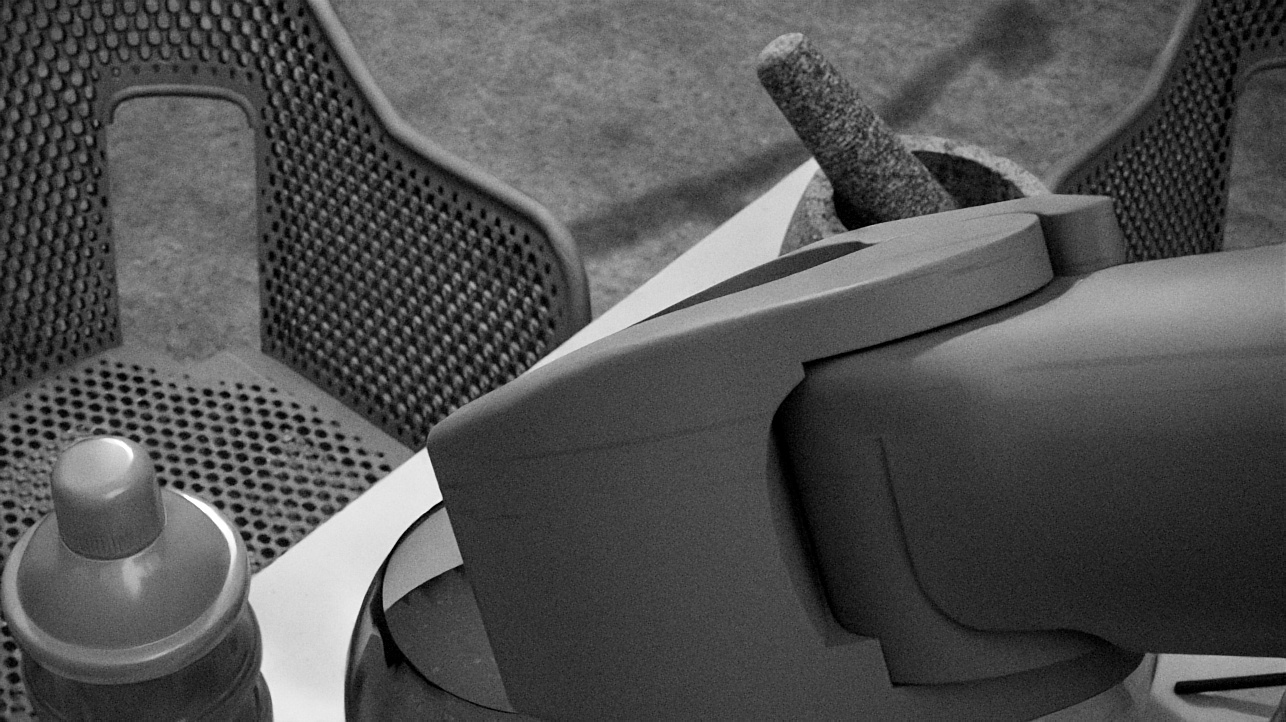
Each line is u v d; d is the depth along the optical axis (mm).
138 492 536
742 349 307
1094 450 270
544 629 341
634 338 317
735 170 2304
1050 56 2555
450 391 1970
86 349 1317
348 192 1233
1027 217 319
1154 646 285
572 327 1134
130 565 544
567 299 1135
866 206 837
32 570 552
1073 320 284
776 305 304
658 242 2184
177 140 2304
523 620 344
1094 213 313
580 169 2291
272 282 1302
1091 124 2427
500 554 343
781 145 2351
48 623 546
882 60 2522
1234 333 258
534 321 2064
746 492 312
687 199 2253
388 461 1248
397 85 2419
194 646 551
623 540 323
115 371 1304
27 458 1234
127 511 535
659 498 318
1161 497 262
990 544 288
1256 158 2387
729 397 309
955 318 301
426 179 1195
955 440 288
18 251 2119
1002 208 340
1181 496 259
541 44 2512
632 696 332
